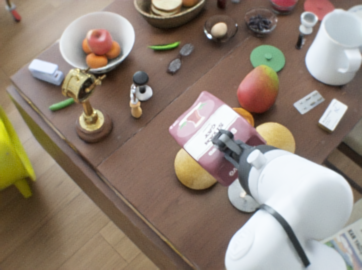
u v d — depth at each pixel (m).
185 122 0.849
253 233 0.472
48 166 2.074
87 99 1.137
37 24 2.472
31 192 1.986
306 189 0.458
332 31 1.353
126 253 1.889
